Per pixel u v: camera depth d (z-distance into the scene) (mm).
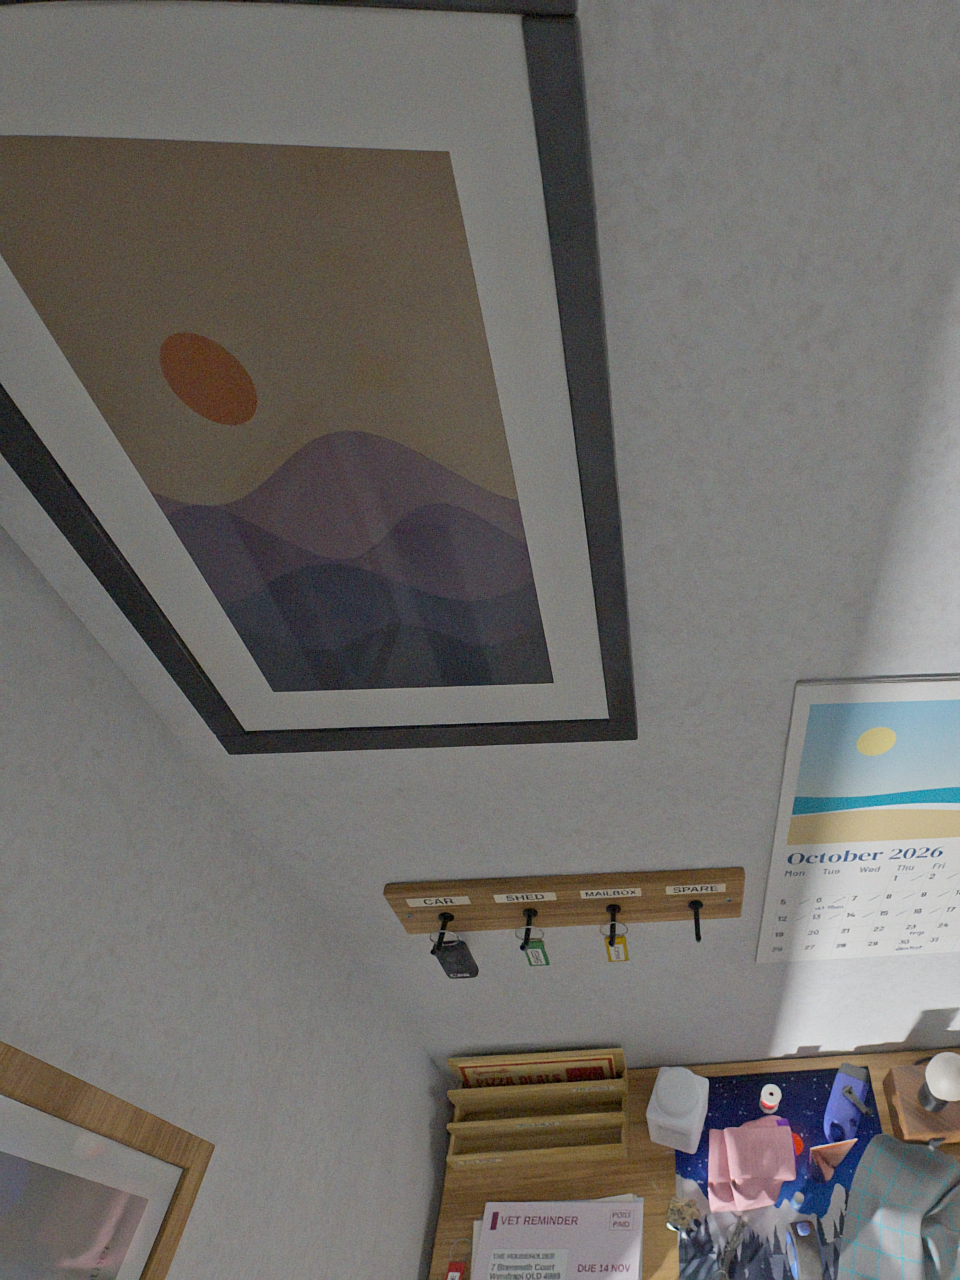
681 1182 998
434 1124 1021
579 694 493
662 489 402
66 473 357
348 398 339
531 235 297
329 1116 718
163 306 308
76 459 353
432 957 795
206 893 543
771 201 308
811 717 542
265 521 382
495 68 261
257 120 267
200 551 392
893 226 318
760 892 739
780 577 451
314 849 630
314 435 350
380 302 311
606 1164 1012
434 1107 1024
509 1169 1005
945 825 663
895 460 399
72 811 427
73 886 425
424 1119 983
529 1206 965
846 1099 1046
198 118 266
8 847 386
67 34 248
